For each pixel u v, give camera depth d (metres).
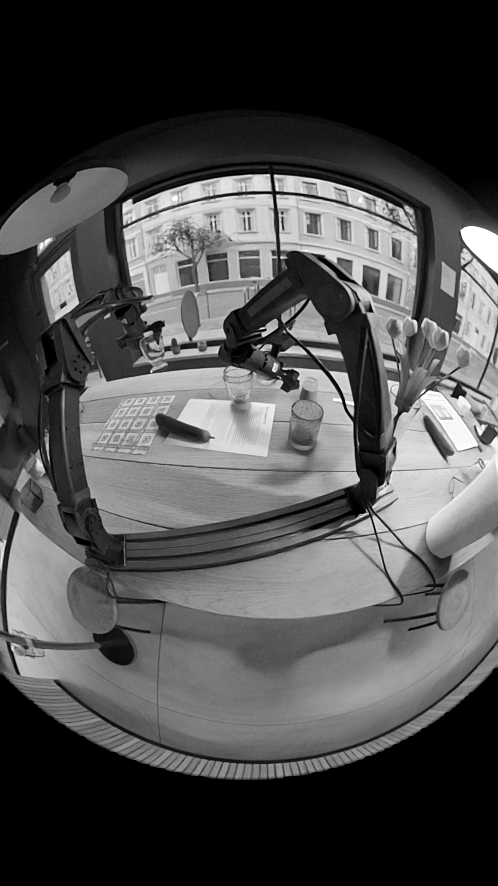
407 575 0.261
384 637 0.497
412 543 0.308
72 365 0.202
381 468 0.262
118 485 0.472
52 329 0.157
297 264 0.172
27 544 0.824
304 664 0.508
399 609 0.599
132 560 0.312
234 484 0.466
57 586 0.680
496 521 0.101
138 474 0.495
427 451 0.475
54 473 0.213
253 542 0.337
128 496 0.450
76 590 0.436
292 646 0.609
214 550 0.329
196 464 0.508
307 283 0.184
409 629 0.454
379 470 0.267
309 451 0.514
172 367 1.664
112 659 0.400
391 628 0.525
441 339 0.179
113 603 0.446
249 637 0.672
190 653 0.583
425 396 0.667
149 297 0.279
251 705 0.298
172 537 0.351
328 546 0.351
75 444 0.237
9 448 1.198
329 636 0.615
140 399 0.731
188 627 0.706
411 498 0.386
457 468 0.408
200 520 0.410
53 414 0.203
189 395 0.712
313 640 0.617
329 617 0.701
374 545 0.332
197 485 0.468
